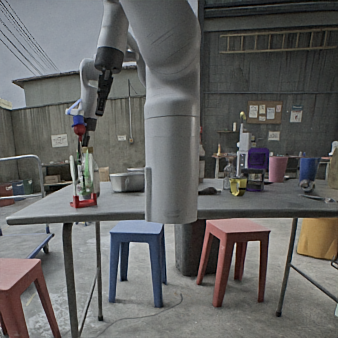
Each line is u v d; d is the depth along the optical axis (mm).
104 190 900
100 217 563
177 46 318
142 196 729
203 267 1704
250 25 5214
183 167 397
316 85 5547
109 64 597
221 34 5375
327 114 5758
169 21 308
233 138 6273
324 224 1862
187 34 310
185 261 1805
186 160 394
